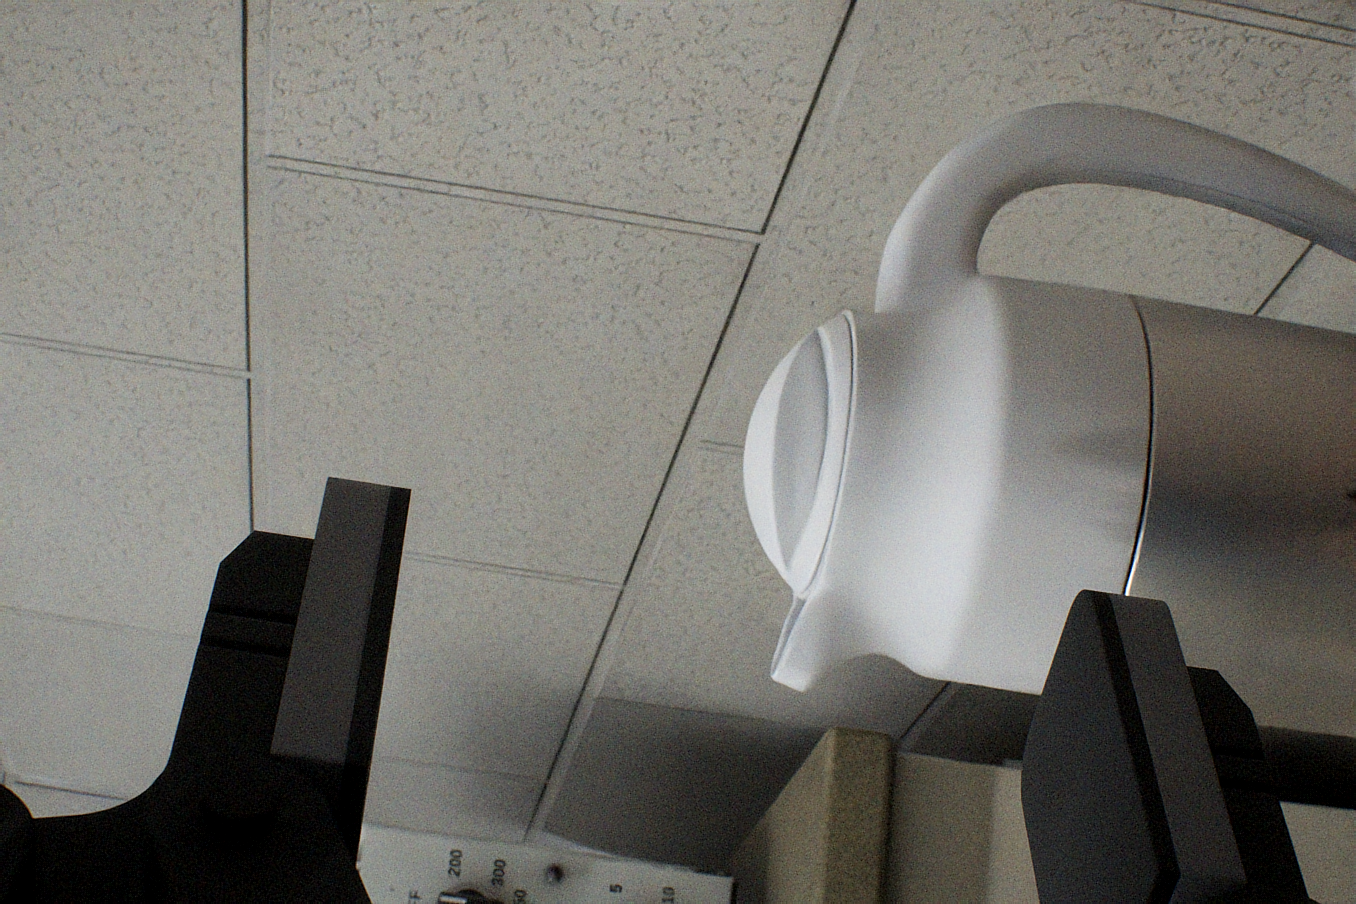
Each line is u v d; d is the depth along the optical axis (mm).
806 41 821
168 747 1711
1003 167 617
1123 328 582
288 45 854
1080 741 190
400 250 988
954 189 614
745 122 873
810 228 939
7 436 1211
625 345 1048
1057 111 623
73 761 1778
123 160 940
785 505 590
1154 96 829
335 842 152
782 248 956
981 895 1315
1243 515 565
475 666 1468
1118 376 570
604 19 821
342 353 1083
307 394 1127
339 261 1002
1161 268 939
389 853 1391
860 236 941
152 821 150
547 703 1521
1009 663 584
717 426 1115
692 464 1158
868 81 840
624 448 1148
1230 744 187
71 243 1009
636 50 836
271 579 182
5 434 1209
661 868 1413
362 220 968
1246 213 637
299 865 149
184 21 845
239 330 1071
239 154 928
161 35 854
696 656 1411
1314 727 606
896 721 1487
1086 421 564
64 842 154
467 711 1554
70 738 1720
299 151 922
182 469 1227
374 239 981
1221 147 628
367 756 161
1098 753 185
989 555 563
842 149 883
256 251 1001
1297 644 575
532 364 1074
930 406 573
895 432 572
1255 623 572
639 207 937
